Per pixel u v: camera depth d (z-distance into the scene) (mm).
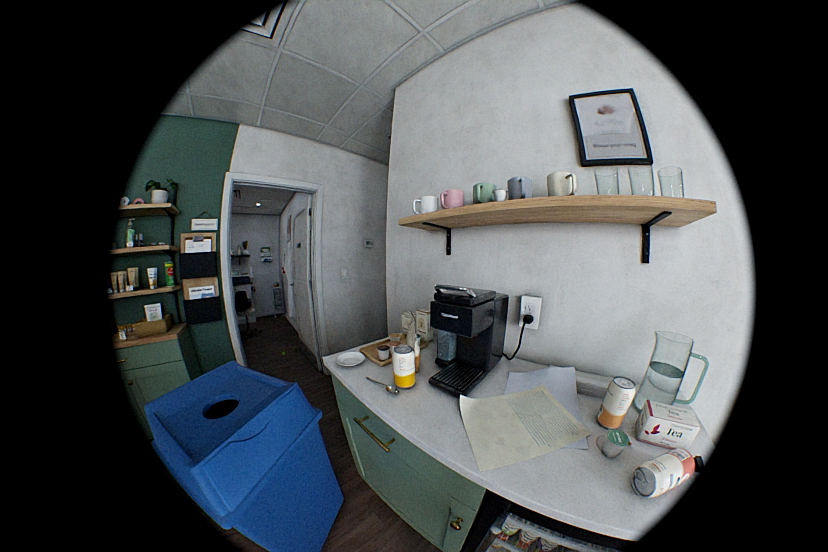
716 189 191
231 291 1181
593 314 520
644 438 219
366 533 512
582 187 491
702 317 272
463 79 674
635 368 424
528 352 681
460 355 639
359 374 590
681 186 275
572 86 406
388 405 453
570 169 503
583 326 544
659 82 198
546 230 597
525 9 336
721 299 224
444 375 562
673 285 339
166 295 730
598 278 502
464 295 471
